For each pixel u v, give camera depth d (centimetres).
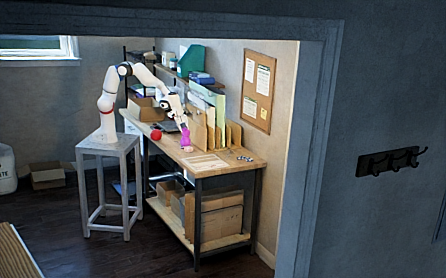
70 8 101.7
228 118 414.2
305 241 181.7
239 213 398.5
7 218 419.6
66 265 366.4
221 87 407.5
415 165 208.3
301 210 174.8
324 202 180.9
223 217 389.6
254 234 398.8
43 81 471.5
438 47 185.1
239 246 394.7
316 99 157.2
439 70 191.3
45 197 462.5
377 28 161.1
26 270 233.1
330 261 198.6
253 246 403.8
